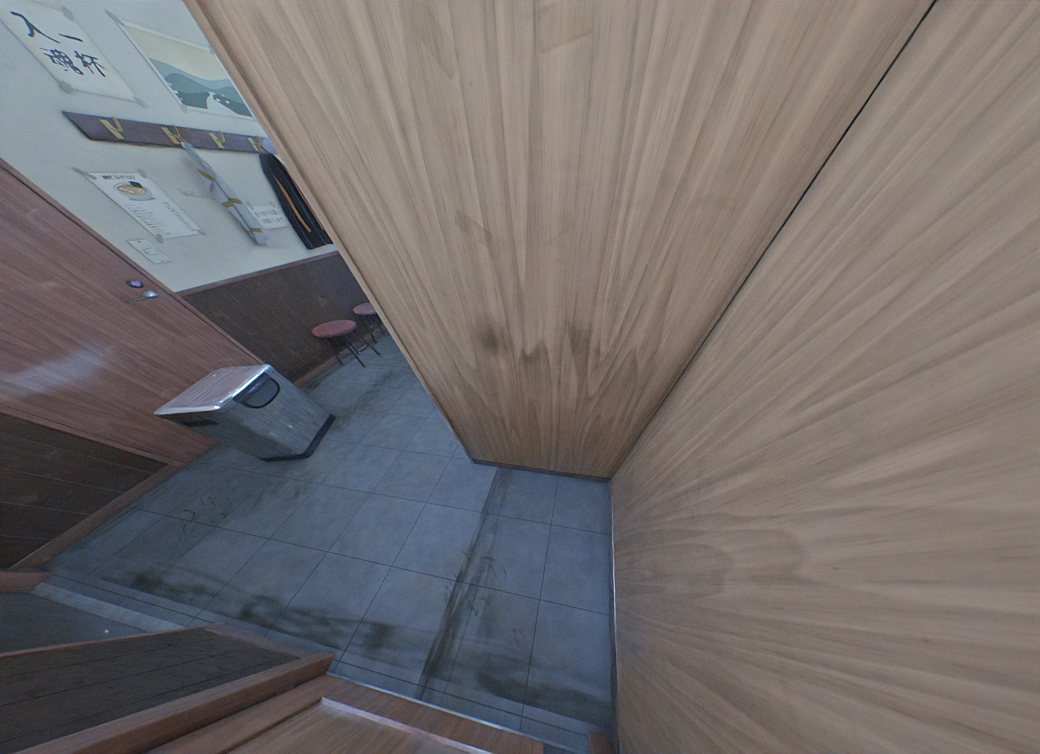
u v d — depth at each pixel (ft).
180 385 4.623
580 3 0.815
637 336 1.812
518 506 4.046
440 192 1.304
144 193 3.955
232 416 3.717
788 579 0.894
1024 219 0.514
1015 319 0.506
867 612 0.666
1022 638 0.449
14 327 3.198
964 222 0.597
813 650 0.780
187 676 2.011
